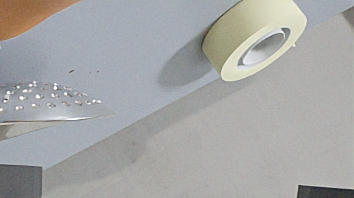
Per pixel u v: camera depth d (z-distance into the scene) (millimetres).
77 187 593
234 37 348
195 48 370
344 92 618
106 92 359
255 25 344
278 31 359
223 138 605
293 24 360
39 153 381
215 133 607
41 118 247
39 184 214
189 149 602
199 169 595
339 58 631
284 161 595
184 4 321
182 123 612
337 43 637
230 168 594
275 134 605
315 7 410
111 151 604
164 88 395
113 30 307
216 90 623
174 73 384
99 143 607
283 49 384
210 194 586
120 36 315
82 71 325
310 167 592
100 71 335
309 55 633
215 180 591
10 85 268
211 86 625
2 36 210
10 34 209
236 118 612
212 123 611
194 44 365
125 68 346
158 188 590
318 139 602
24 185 195
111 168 598
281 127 607
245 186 588
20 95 257
